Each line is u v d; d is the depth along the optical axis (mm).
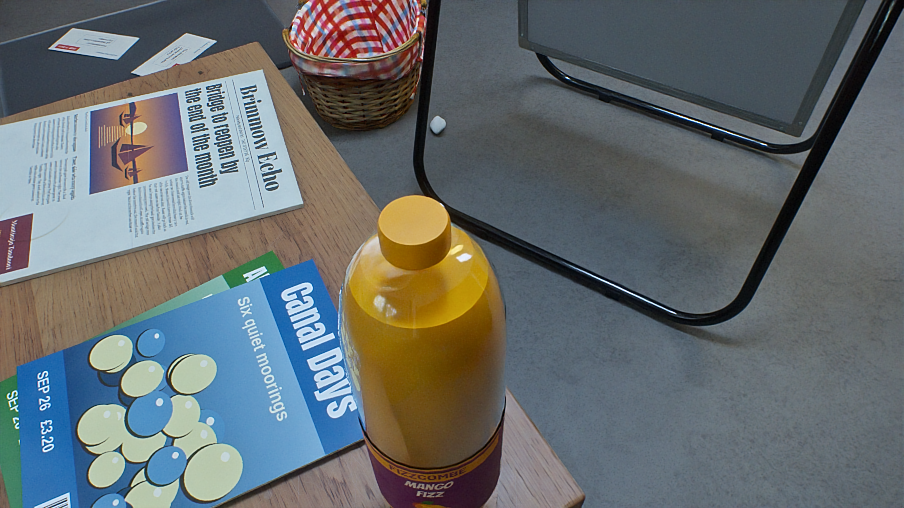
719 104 1236
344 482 521
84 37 1833
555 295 1202
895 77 1630
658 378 1082
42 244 695
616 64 1306
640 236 1295
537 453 533
